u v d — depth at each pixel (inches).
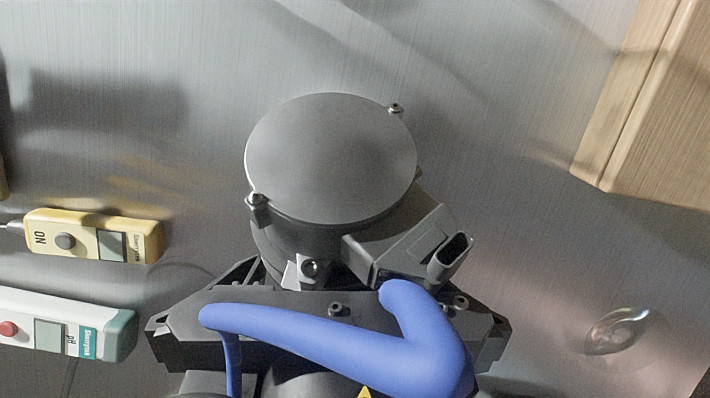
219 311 2.07
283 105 6.31
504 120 9.18
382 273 5.25
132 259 9.54
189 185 9.65
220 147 9.33
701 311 11.15
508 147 9.41
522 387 12.07
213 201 9.81
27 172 9.49
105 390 11.91
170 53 8.58
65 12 8.28
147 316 10.99
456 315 5.23
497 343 6.48
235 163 9.47
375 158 5.79
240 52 8.59
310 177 5.51
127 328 10.26
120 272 10.48
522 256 10.46
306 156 5.73
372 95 8.94
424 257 5.10
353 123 6.18
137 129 9.15
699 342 11.53
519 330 11.31
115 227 9.32
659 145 7.82
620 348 11.58
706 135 7.76
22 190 9.64
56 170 9.48
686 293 10.93
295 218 5.11
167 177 9.57
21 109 8.97
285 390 5.04
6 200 9.73
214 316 2.11
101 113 9.02
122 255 9.45
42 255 10.28
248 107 9.01
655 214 10.07
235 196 9.77
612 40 8.60
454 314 5.24
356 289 7.18
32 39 8.45
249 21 8.38
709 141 7.81
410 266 5.07
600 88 8.95
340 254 5.87
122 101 8.93
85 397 11.99
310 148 5.82
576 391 12.15
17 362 11.49
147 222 9.63
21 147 9.27
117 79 8.76
